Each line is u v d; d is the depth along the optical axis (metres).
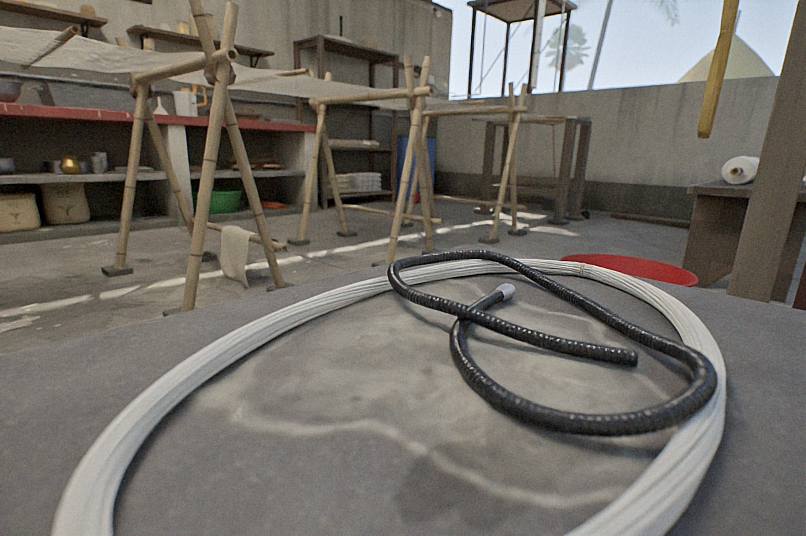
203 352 0.283
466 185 5.491
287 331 0.363
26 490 0.191
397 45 4.848
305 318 0.375
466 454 0.221
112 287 1.716
